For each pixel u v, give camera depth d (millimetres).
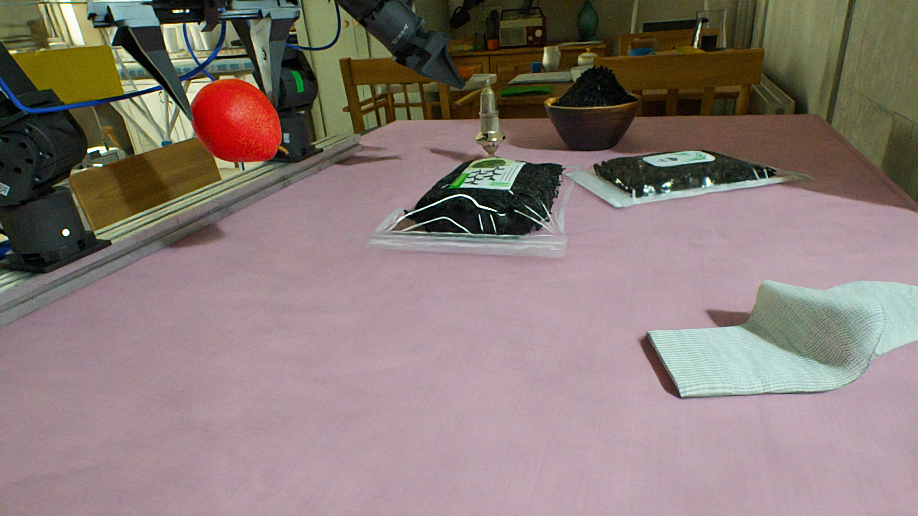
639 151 874
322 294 501
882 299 405
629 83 1472
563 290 472
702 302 436
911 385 331
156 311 496
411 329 433
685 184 673
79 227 550
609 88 865
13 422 365
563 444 308
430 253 568
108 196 1578
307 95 841
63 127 518
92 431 351
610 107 830
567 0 3240
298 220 696
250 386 381
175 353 428
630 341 395
